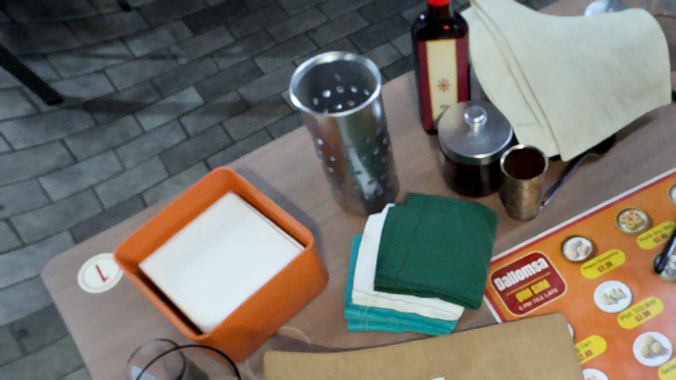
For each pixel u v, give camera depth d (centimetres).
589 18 51.9
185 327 40.6
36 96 156.9
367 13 175.4
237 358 44.5
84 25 169.2
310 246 42.3
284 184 53.5
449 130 48.3
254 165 54.5
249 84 161.2
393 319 45.5
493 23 50.9
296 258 41.8
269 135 153.3
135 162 148.5
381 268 44.8
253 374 45.4
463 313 48.0
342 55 42.5
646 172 54.9
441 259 45.8
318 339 46.8
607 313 48.1
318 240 50.9
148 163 148.4
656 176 54.7
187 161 148.8
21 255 135.5
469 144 47.7
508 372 45.3
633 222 52.2
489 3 52.3
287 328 47.1
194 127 154.0
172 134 153.0
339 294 48.6
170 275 43.4
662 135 57.0
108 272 49.1
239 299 42.6
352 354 45.4
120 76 161.9
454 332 47.2
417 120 57.3
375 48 168.4
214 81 161.8
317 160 54.9
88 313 47.4
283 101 158.8
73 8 171.4
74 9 171.2
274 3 177.6
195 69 164.0
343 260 50.1
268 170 54.2
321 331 47.1
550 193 53.1
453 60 47.6
